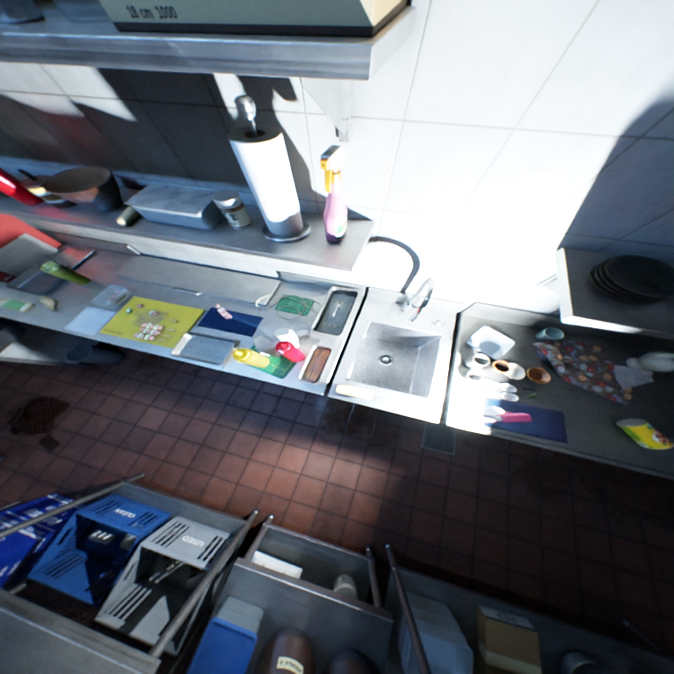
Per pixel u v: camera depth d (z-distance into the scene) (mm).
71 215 646
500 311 893
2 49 256
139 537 1028
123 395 1686
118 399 1672
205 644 745
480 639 942
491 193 466
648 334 447
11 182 615
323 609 850
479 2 258
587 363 858
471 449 1470
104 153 601
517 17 262
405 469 1424
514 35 274
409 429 1535
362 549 1246
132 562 968
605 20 251
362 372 1129
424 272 784
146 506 1224
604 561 1204
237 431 1550
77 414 1626
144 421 1594
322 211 621
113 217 638
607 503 1322
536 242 557
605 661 925
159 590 1040
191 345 944
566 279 500
